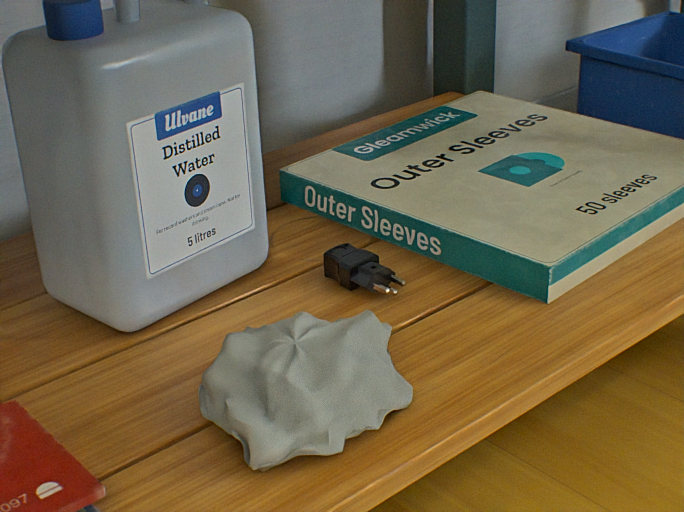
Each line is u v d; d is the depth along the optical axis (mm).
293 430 677
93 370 801
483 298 879
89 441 720
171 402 758
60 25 762
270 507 652
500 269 890
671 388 1100
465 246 910
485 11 1339
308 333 732
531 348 806
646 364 1142
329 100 1352
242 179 874
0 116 1060
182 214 832
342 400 692
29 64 772
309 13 1284
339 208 1014
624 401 1082
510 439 1031
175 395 766
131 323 829
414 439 709
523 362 789
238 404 682
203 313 876
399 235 966
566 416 1062
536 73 1621
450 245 923
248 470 685
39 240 857
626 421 1051
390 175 1036
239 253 896
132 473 687
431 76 1465
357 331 749
